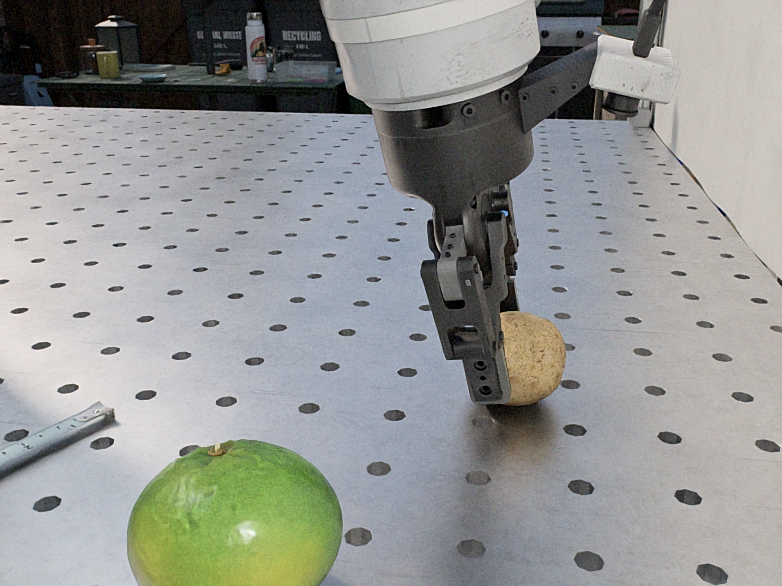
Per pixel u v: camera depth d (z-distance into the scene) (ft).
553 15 15.026
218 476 0.886
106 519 1.152
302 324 1.796
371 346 1.689
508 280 1.498
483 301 1.178
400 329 1.770
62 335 1.744
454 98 1.096
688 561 1.066
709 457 1.297
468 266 1.124
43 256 2.238
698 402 1.464
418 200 2.789
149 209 2.688
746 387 1.517
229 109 16.455
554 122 4.270
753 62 2.409
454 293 1.152
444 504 1.183
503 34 1.060
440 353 1.657
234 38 15.843
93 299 1.938
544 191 2.901
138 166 3.299
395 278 2.069
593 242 2.345
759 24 2.370
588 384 1.529
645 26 1.071
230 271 2.121
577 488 1.247
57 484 1.232
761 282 2.036
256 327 1.781
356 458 1.296
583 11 14.888
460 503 1.185
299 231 2.452
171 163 3.351
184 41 18.135
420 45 1.040
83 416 1.383
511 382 1.369
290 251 2.274
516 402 1.402
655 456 1.300
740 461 1.286
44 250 2.287
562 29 14.955
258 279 2.064
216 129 4.096
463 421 1.403
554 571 1.049
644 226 2.493
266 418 1.414
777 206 2.093
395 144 1.180
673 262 2.179
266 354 1.654
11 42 18.637
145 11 18.000
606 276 2.079
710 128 2.897
